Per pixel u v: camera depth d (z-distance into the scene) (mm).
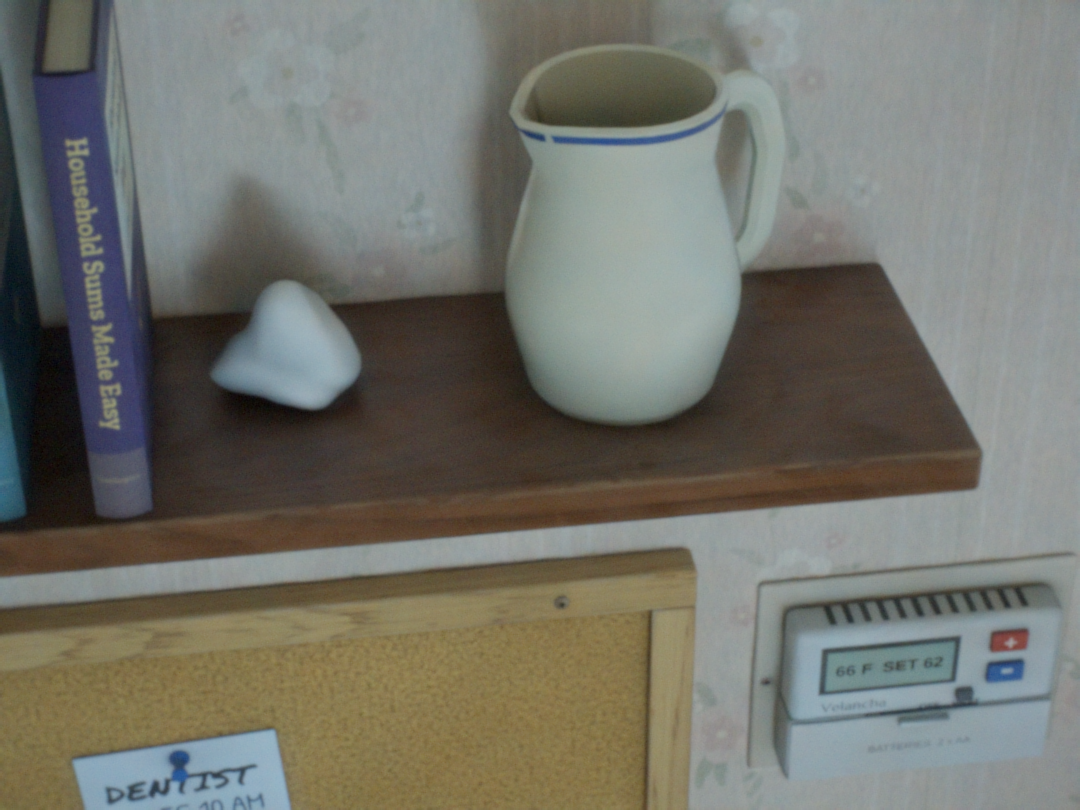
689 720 1003
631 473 777
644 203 754
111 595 943
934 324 925
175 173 838
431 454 788
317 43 817
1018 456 970
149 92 819
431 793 1014
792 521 973
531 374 808
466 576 954
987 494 980
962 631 986
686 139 744
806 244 895
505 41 827
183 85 819
